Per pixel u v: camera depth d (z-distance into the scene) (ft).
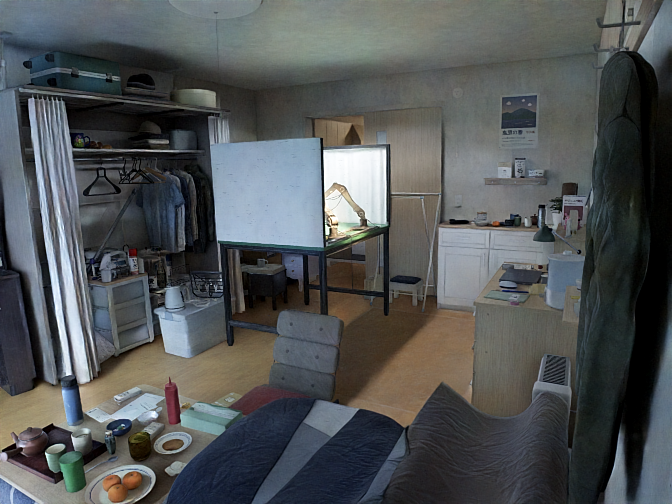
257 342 12.465
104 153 12.750
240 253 18.633
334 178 14.654
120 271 12.043
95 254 11.685
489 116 14.608
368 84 16.340
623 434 2.776
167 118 14.712
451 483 3.686
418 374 10.334
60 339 10.295
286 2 8.655
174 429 6.035
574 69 13.223
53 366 9.893
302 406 5.410
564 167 13.835
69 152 9.581
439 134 15.316
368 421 5.018
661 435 1.749
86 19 9.059
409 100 15.746
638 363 2.493
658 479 1.707
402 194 16.309
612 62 2.041
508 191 14.744
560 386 5.541
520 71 13.932
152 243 13.939
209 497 3.849
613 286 1.891
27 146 10.995
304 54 12.848
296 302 16.085
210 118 13.335
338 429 5.011
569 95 13.414
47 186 9.238
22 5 8.022
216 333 12.489
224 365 11.031
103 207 13.022
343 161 14.422
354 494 3.839
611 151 1.832
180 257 15.787
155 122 14.302
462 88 14.845
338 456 4.393
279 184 10.506
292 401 5.515
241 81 16.622
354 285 18.190
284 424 4.988
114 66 10.418
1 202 9.717
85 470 5.166
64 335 9.636
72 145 11.101
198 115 14.473
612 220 1.847
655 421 1.891
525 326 7.463
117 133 13.241
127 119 13.386
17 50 10.563
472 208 15.388
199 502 3.810
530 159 14.258
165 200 13.417
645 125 1.921
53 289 9.533
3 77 9.736
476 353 7.955
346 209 14.662
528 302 7.667
